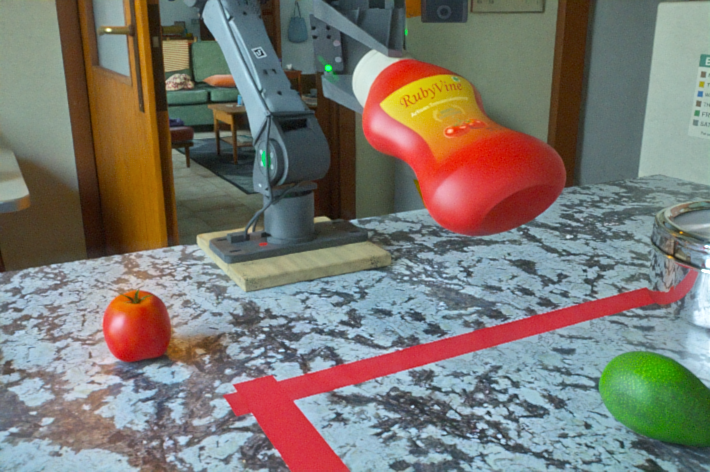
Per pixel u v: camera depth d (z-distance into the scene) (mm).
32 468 465
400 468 463
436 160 433
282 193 821
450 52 2744
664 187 1207
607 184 1230
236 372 589
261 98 791
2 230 2152
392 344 637
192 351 626
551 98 3040
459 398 547
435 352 621
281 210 826
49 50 2083
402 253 880
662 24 1798
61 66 2109
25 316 701
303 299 739
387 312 706
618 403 481
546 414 525
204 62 7249
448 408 533
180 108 6758
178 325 679
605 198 1137
